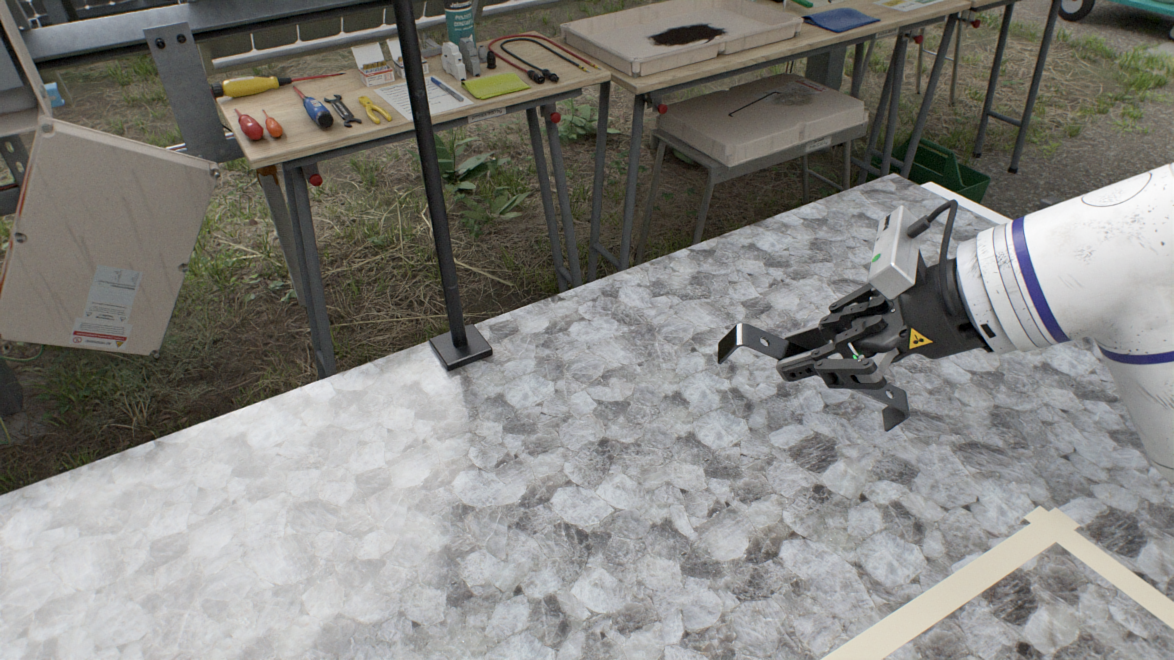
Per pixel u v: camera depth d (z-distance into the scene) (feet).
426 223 9.699
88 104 13.409
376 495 2.572
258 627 2.204
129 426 6.752
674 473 2.600
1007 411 2.770
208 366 7.455
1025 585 2.218
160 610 2.259
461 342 3.098
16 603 2.294
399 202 10.017
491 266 8.816
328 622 2.209
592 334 3.209
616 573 2.302
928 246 3.641
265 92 5.721
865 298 2.349
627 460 2.653
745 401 2.861
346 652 2.134
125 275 6.015
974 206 3.937
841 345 2.194
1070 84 12.203
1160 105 11.706
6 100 5.481
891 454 2.630
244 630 2.198
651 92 6.192
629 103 12.518
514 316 3.327
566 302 3.394
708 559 2.328
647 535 2.405
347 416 2.876
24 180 5.426
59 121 5.340
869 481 2.541
